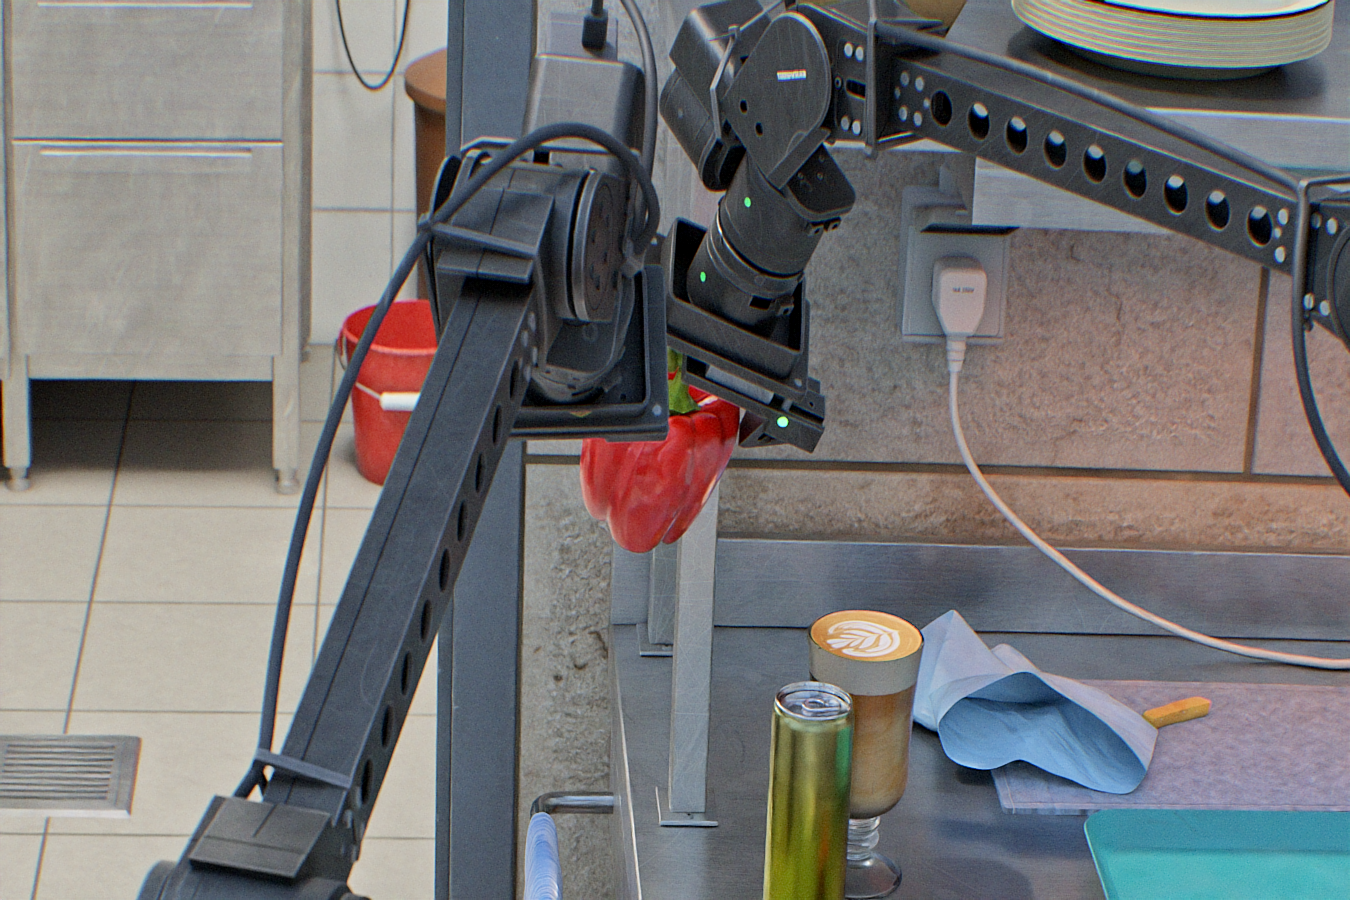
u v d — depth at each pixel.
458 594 2.691
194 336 5.259
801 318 2.006
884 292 2.631
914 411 2.667
